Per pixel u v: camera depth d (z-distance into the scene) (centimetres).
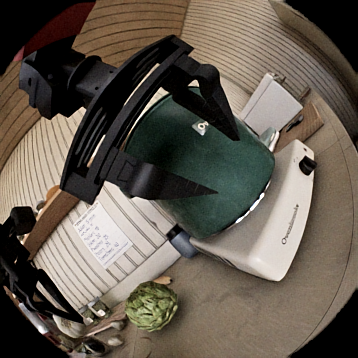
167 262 50.7
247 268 12.4
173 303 17.8
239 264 13.7
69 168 5.6
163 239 55.9
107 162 6.5
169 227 58.3
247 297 11.6
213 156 18.5
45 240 40.8
